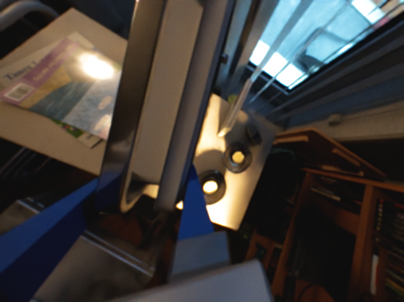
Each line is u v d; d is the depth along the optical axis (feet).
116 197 0.210
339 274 2.002
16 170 1.702
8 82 1.032
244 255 3.433
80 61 1.186
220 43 0.250
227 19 0.247
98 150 1.144
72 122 1.102
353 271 1.364
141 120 0.209
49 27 1.177
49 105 1.077
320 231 2.261
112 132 0.196
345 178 1.899
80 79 1.167
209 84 0.256
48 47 1.142
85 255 0.932
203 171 1.379
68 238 0.182
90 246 0.947
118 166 0.204
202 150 1.410
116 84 1.245
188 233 0.175
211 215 1.335
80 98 1.148
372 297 1.330
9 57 1.066
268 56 1.622
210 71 0.246
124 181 0.211
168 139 0.312
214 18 0.232
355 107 1.723
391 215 1.413
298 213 2.352
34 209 0.896
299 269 1.997
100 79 1.212
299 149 2.622
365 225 1.465
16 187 2.909
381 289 1.382
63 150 1.075
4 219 0.847
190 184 0.265
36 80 1.075
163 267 3.467
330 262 2.155
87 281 0.915
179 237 0.169
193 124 0.251
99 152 1.144
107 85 1.222
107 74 1.235
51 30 1.178
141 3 0.181
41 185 3.030
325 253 2.222
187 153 0.256
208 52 0.238
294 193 2.744
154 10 0.186
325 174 2.209
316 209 2.481
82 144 1.118
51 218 0.169
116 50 1.311
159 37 0.196
